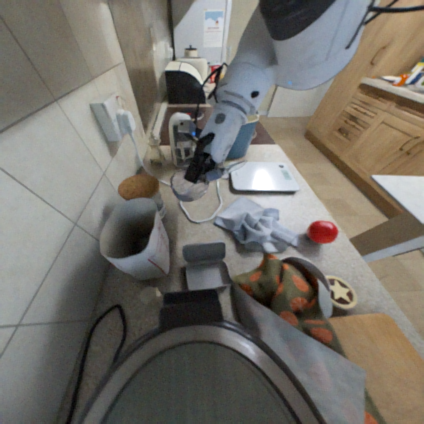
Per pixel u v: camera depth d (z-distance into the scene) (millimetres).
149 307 301
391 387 225
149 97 740
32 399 187
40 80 207
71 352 247
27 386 182
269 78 261
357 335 262
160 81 1047
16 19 180
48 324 210
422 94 1260
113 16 404
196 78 946
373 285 329
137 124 577
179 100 1043
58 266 227
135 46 564
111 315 292
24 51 187
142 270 262
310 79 233
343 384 225
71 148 257
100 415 117
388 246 590
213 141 281
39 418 195
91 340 269
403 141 1384
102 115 323
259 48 240
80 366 245
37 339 195
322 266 355
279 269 300
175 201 481
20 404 174
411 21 1341
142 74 640
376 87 1570
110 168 378
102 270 335
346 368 234
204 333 149
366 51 1652
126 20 488
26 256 184
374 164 1606
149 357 137
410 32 1395
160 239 260
